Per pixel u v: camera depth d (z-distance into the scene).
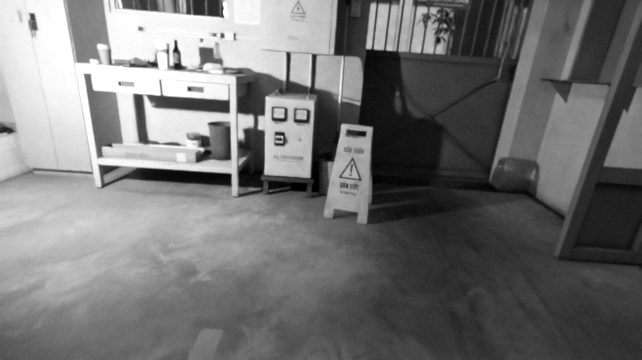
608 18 2.350
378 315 1.318
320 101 2.652
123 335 1.144
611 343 1.275
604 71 2.433
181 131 2.742
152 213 2.014
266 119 2.211
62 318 1.198
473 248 1.884
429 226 2.112
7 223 1.794
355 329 1.239
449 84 2.843
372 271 1.599
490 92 2.861
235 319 1.245
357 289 1.462
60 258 1.531
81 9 2.231
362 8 2.436
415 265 1.676
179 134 2.751
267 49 2.353
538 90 2.610
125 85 2.115
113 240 1.702
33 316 1.200
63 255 1.554
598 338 1.294
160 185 2.446
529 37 2.609
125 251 1.616
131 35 2.512
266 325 1.227
